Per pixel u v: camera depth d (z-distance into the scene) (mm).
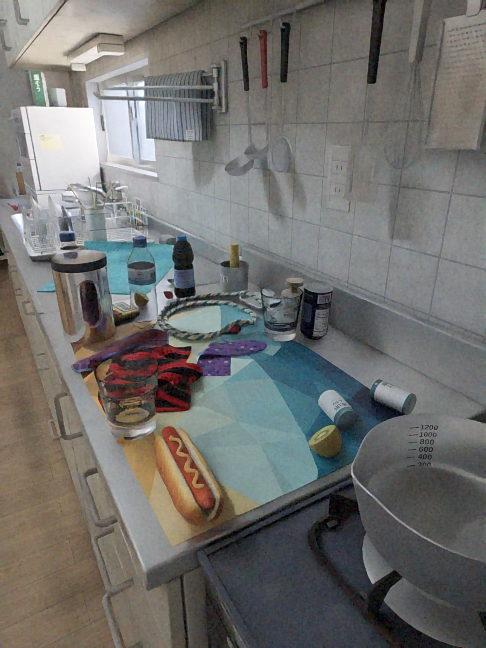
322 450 595
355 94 850
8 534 1528
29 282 1311
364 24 800
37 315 1110
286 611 423
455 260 737
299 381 799
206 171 1455
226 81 1233
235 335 978
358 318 943
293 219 1099
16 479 1767
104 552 1072
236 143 1258
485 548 431
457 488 501
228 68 1216
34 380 2463
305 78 961
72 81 2800
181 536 495
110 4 1303
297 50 965
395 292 863
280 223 1151
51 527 1554
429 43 701
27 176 2662
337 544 490
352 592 430
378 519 392
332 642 397
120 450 629
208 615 508
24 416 2154
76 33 1696
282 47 917
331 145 932
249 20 1091
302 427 676
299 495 552
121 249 1645
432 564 357
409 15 721
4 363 2643
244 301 1138
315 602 431
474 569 339
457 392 767
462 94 617
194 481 501
